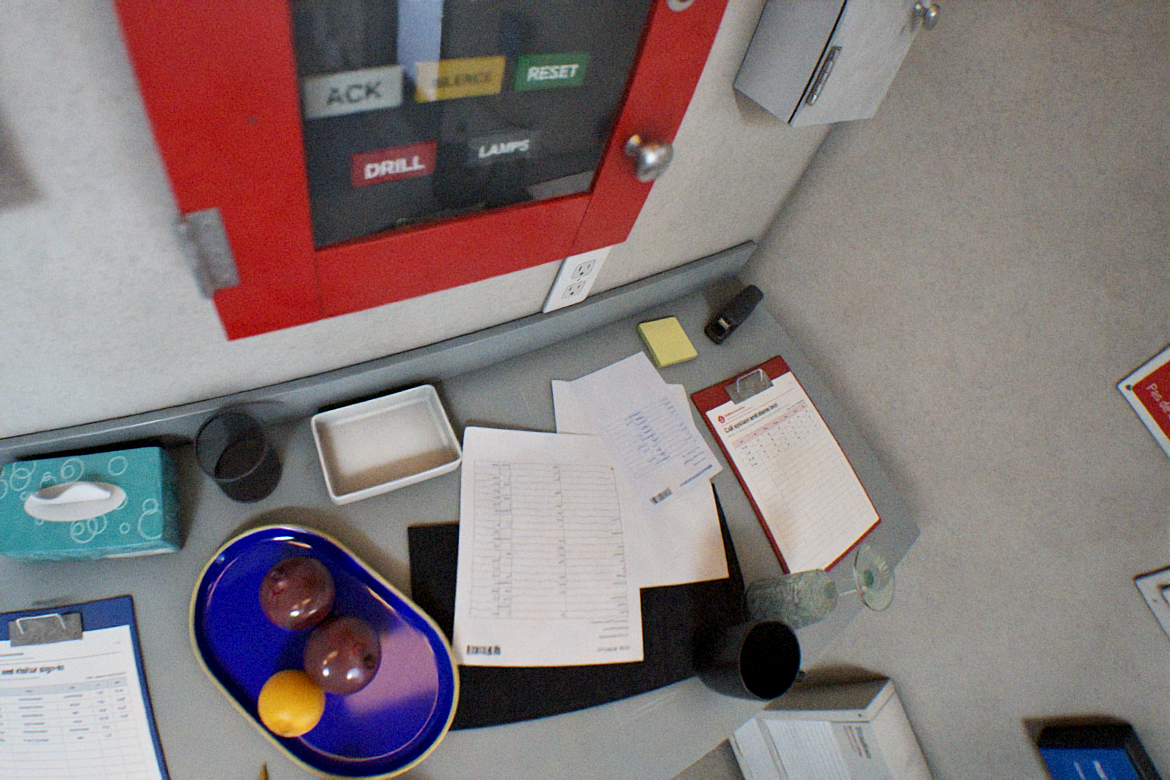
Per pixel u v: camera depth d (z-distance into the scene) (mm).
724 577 398
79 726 318
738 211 586
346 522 496
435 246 305
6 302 340
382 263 302
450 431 536
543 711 335
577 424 563
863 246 494
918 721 253
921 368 405
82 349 407
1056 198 192
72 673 358
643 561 429
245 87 194
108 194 303
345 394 571
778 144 495
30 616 384
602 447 537
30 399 440
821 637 315
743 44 354
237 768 310
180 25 166
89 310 375
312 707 317
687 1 210
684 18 221
